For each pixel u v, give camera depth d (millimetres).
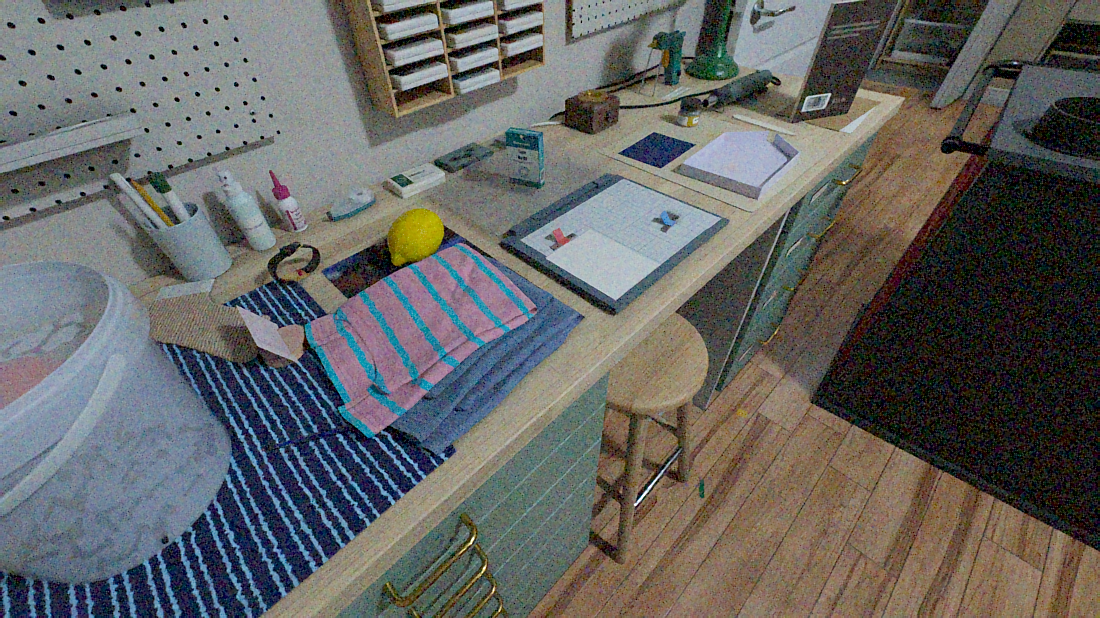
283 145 734
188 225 615
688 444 1130
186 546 397
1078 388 978
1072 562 1109
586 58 1116
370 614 455
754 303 1117
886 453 1324
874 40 888
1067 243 864
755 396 1482
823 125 955
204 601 366
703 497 1254
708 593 1090
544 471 611
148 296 650
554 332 538
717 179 789
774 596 1081
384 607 470
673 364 847
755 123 974
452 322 536
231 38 605
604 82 1206
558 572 1000
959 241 973
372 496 421
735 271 1085
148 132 593
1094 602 1050
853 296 1797
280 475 440
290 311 610
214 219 717
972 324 1042
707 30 1428
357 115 793
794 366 1563
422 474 434
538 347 533
